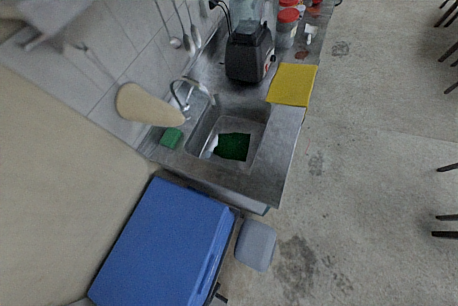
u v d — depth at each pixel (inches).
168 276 23.47
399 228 45.88
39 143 16.22
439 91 60.86
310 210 51.98
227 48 29.53
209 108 35.26
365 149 56.88
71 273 23.13
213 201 26.99
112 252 26.45
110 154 23.45
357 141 58.61
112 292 23.95
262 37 27.96
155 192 29.63
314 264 46.00
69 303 24.16
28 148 15.61
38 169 16.70
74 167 19.68
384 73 68.78
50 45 14.92
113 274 24.99
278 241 50.00
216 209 26.27
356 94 66.97
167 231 26.23
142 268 24.58
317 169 57.04
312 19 38.86
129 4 20.02
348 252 45.72
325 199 52.53
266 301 44.53
